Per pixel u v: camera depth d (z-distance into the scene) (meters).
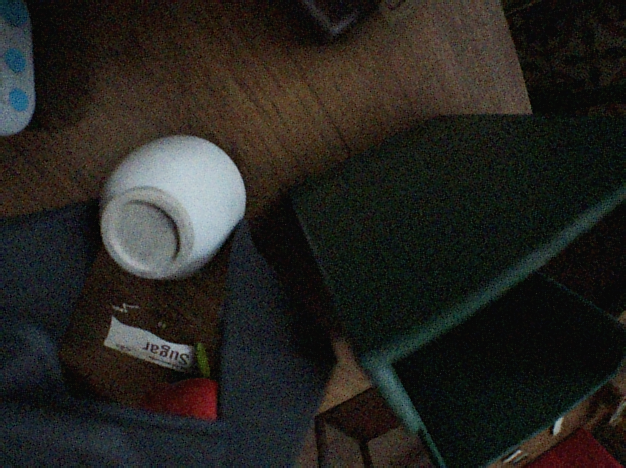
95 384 0.152
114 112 0.096
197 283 0.137
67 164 0.098
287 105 0.112
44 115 0.088
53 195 0.102
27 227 0.056
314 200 0.096
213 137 0.111
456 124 0.099
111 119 0.097
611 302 0.352
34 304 0.061
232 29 0.093
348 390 0.201
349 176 0.101
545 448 0.588
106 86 0.091
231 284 0.059
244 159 0.117
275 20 0.095
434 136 0.098
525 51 0.493
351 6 0.084
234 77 0.102
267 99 0.109
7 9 0.058
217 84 0.102
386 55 0.110
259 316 0.051
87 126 0.095
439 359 0.130
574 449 0.572
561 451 0.589
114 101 0.094
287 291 0.063
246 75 0.103
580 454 0.553
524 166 0.052
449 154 0.076
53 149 0.094
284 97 0.110
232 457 0.051
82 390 0.152
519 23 0.457
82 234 0.081
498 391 0.100
